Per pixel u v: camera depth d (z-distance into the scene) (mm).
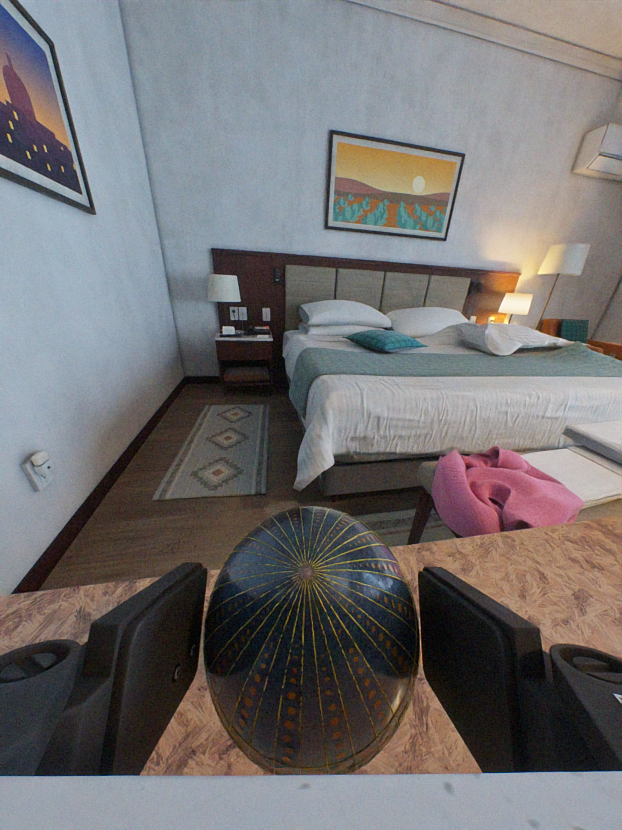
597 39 2008
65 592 248
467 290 2829
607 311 3334
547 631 238
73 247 1154
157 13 1662
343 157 2167
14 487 837
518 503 618
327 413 958
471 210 2539
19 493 853
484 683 52
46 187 996
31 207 940
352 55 1915
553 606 258
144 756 51
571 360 1646
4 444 810
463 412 1083
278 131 2030
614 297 3260
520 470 744
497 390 1124
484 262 2790
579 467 827
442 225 2540
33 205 949
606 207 2766
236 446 1742
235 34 1765
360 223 2405
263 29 1779
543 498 613
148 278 1939
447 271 2731
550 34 2000
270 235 2327
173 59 1764
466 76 2085
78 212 1194
